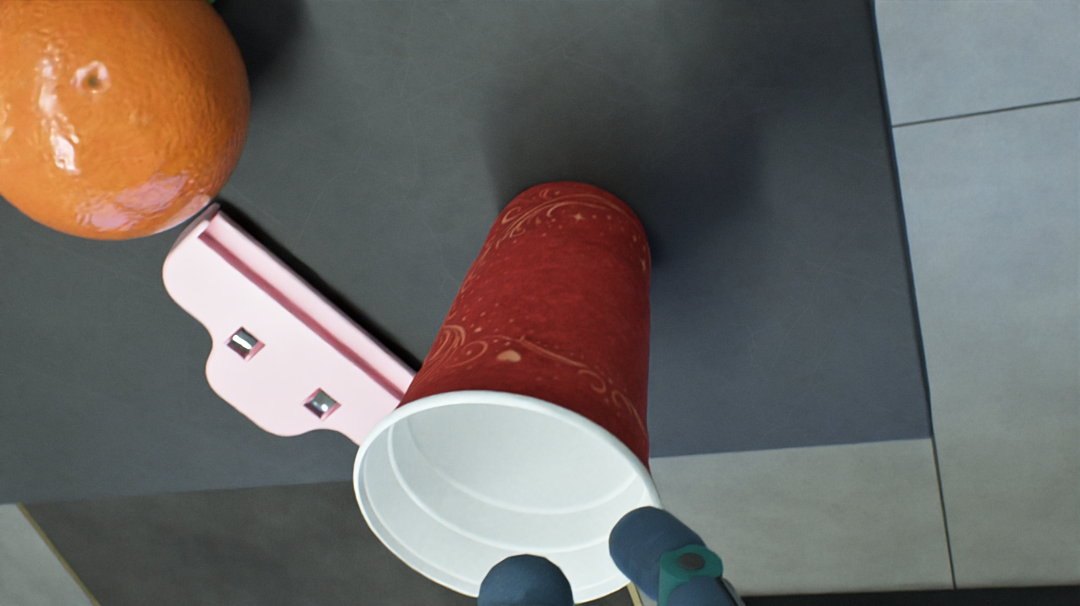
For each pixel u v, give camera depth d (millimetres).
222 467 509
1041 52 1181
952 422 1495
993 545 1616
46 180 318
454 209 403
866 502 1608
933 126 1250
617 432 307
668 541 276
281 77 383
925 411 422
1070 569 1618
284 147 400
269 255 421
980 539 1613
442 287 425
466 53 366
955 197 1298
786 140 365
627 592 1808
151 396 489
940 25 1182
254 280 423
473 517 359
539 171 388
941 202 1304
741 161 372
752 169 373
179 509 1877
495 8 355
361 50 372
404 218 409
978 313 1386
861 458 1560
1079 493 1530
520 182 392
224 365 440
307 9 366
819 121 359
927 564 1661
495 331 326
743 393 431
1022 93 1211
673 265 402
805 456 1575
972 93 1220
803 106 357
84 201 322
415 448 353
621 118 370
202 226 411
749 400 433
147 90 314
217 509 1860
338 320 433
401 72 374
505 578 224
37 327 476
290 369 440
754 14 342
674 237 394
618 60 358
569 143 379
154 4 320
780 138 365
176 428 499
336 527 1835
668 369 431
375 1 360
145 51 314
